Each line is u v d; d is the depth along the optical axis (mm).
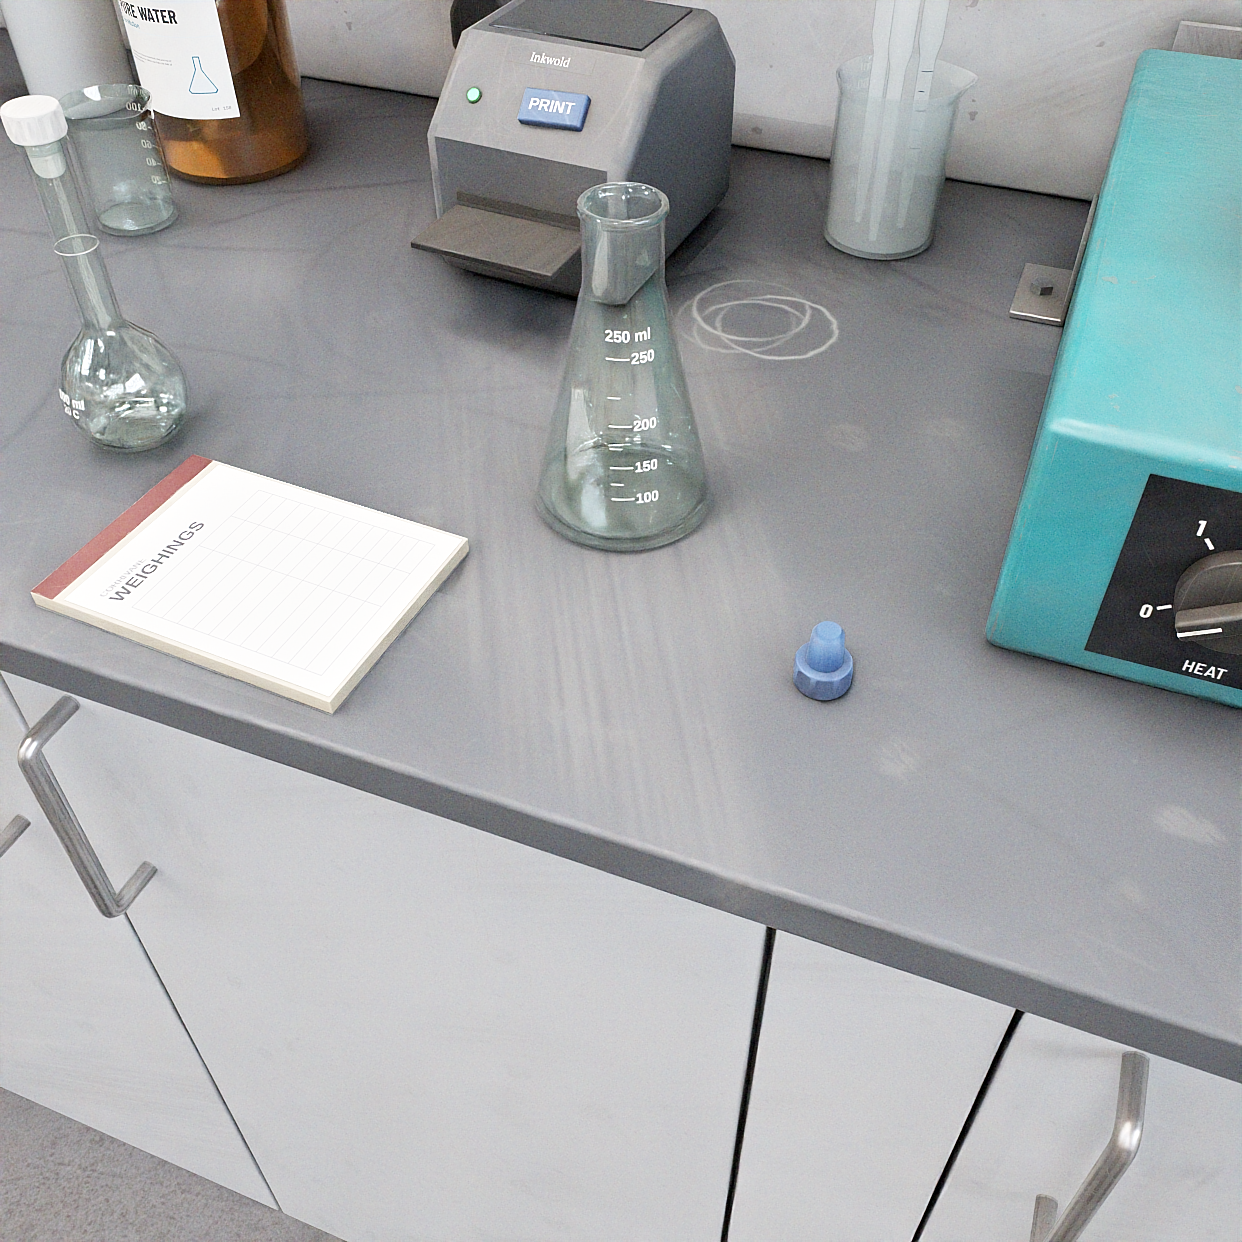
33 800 693
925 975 409
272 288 699
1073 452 417
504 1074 701
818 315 677
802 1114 596
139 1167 1230
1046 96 742
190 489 552
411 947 636
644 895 517
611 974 574
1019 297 682
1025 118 754
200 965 767
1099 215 529
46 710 612
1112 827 428
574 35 638
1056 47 722
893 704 469
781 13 767
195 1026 848
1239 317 462
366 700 471
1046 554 449
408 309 682
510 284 702
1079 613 461
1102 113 736
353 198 782
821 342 657
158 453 586
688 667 484
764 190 789
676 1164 694
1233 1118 466
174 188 793
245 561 517
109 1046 957
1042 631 473
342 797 558
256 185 796
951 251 730
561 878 533
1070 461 420
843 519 550
